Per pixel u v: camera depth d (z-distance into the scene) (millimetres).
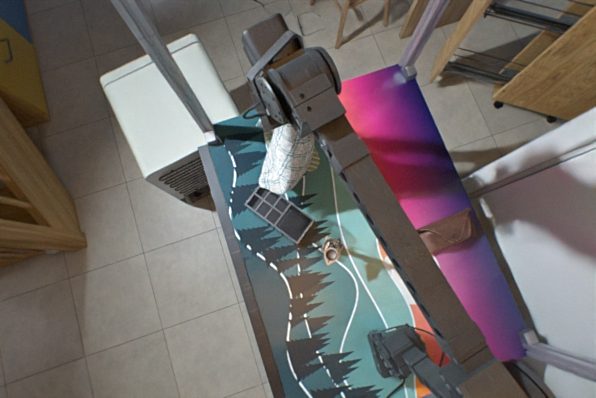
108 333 1726
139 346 1713
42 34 2047
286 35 410
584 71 1477
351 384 850
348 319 879
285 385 850
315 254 910
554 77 1561
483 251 909
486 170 896
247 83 1979
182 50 1376
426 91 1964
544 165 721
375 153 962
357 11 2064
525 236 831
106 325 1733
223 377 1684
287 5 2074
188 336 1721
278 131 692
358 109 987
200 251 1800
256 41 413
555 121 1925
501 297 887
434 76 1809
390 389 847
